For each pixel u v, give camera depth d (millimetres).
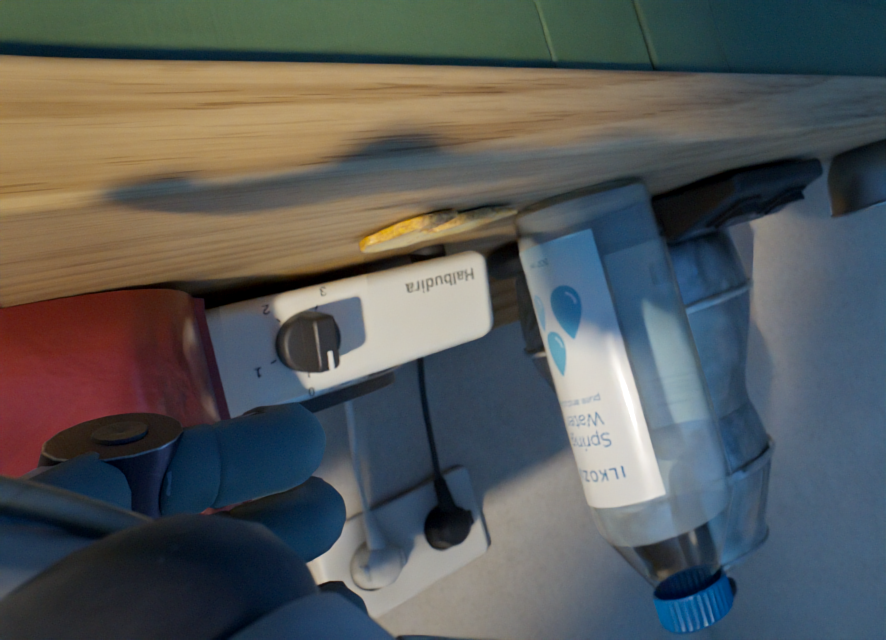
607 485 347
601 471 348
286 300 336
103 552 57
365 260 392
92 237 175
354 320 359
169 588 54
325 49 223
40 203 143
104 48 177
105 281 233
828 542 852
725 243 590
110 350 238
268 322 329
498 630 730
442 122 219
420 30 252
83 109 151
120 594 53
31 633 52
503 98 240
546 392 858
